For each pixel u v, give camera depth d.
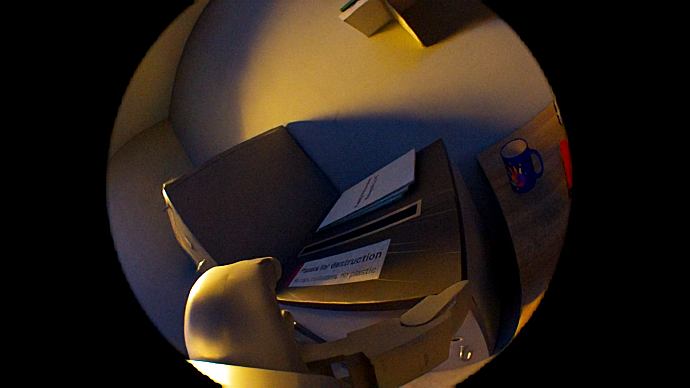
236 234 0.514
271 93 0.823
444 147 0.430
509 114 0.455
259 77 0.800
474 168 0.621
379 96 0.651
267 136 0.773
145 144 1.161
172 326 0.691
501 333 0.376
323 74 0.686
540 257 0.149
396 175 0.444
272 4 0.558
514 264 0.614
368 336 0.052
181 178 0.446
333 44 0.604
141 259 0.797
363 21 0.405
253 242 0.542
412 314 0.060
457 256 0.159
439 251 0.184
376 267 0.241
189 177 0.471
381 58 0.573
